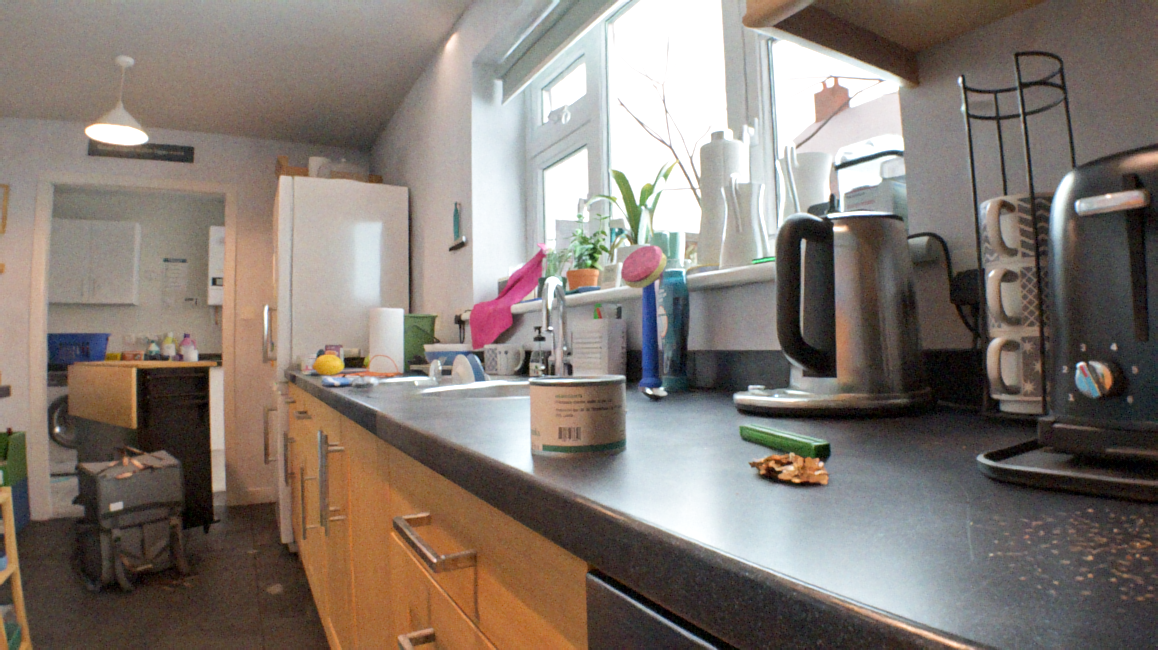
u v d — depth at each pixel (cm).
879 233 69.7
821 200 113.0
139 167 352.0
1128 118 59.1
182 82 297.8
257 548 288.3
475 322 221.7
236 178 382.0
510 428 66.5
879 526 28.5
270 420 385.3
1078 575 20.4
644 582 30.2
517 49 222.7
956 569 22.4
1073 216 36.1
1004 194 64.3
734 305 112.5
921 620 18.4
